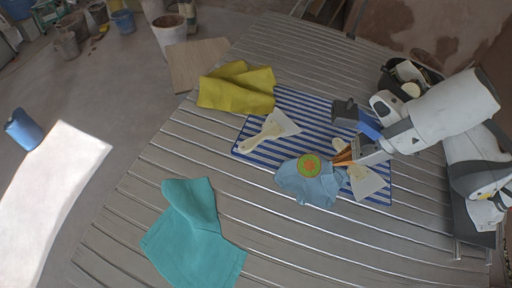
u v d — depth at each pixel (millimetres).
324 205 532
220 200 512
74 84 1777
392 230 510
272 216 504
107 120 1581
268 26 1056
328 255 474
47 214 1091
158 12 2410
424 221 532
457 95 225
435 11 2148
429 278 438
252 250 462
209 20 2691
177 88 1118
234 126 648
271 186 549
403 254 475
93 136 1480
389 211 541
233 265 429
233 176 555
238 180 561
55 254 966
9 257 838
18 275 799
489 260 437
